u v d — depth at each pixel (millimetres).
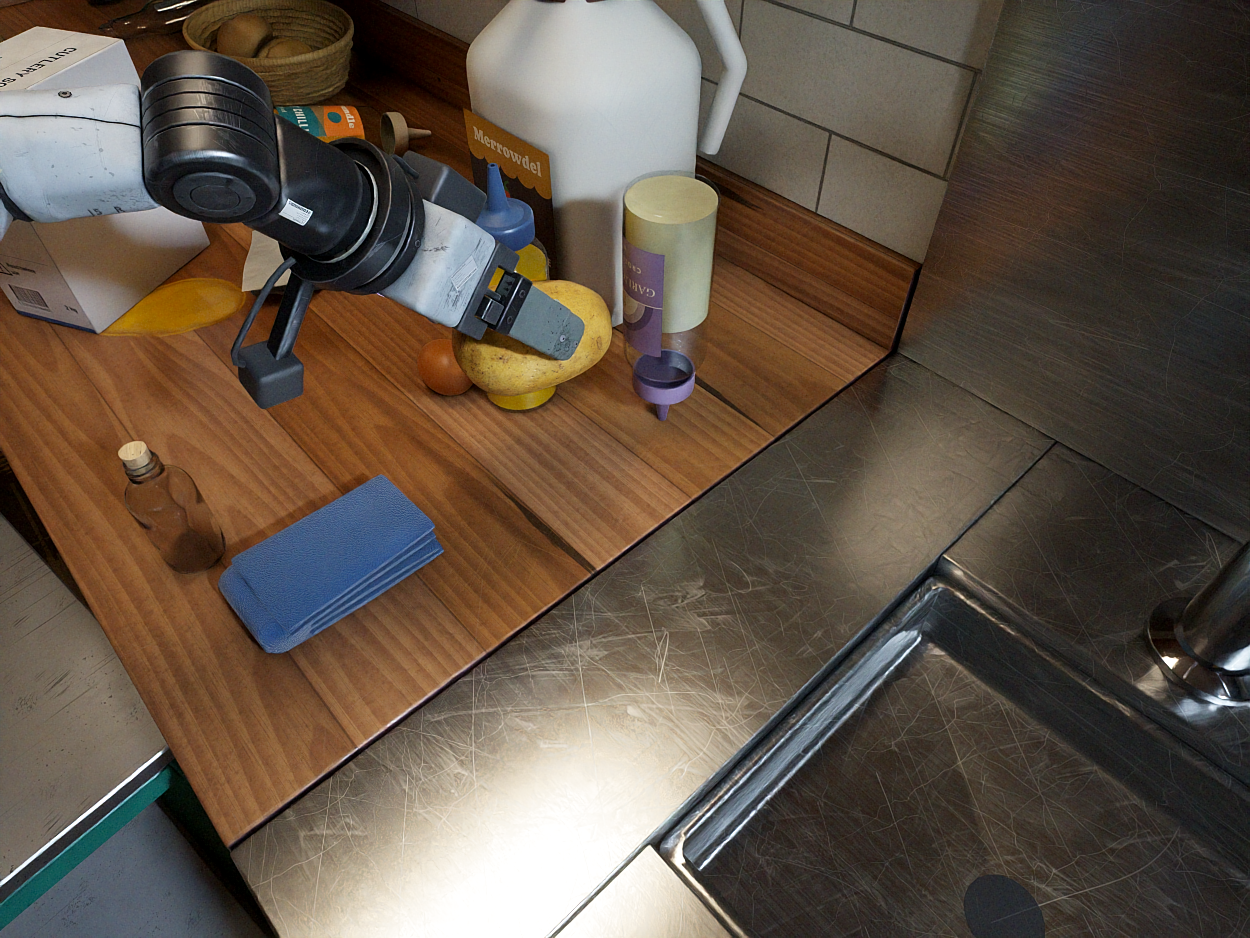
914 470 601
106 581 541
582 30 560
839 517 572
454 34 947
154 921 928
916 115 577
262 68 951
